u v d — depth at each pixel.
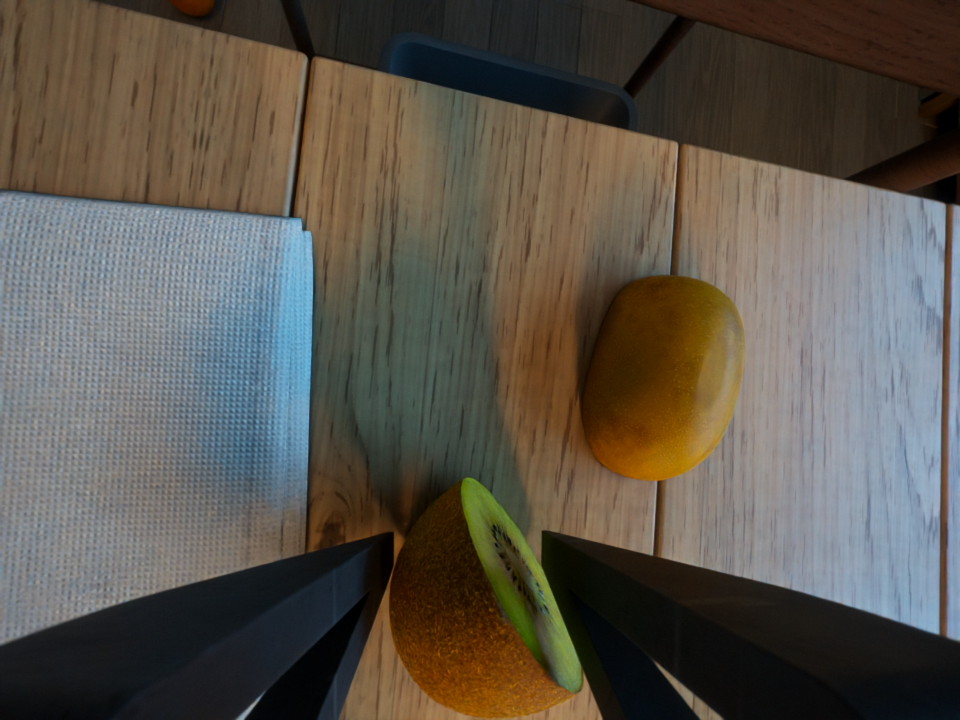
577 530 0.118
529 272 0.118
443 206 0.114
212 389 0.095
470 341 0.114
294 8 0.562
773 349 0.135
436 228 0.113
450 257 0.114
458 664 0.069
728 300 0.109
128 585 0.091
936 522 0.145
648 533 0.122
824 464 0.137
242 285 0.097
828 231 0.141
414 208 0.112
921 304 0.148
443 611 0.070
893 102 1.117
